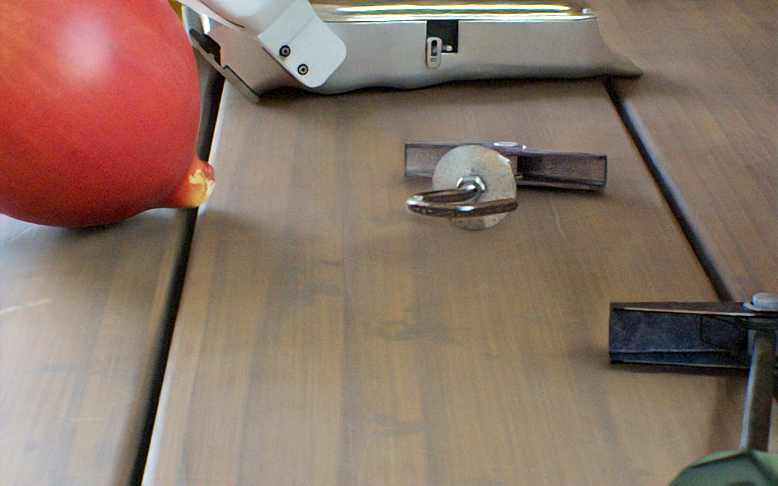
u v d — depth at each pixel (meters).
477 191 0.498
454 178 0.505
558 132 0.595
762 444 0.347
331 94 0.644
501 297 0.460
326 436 0.387
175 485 0.367
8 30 0.469
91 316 0.453
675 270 0.476
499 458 0.376
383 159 0.571
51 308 0.459
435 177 0.506
